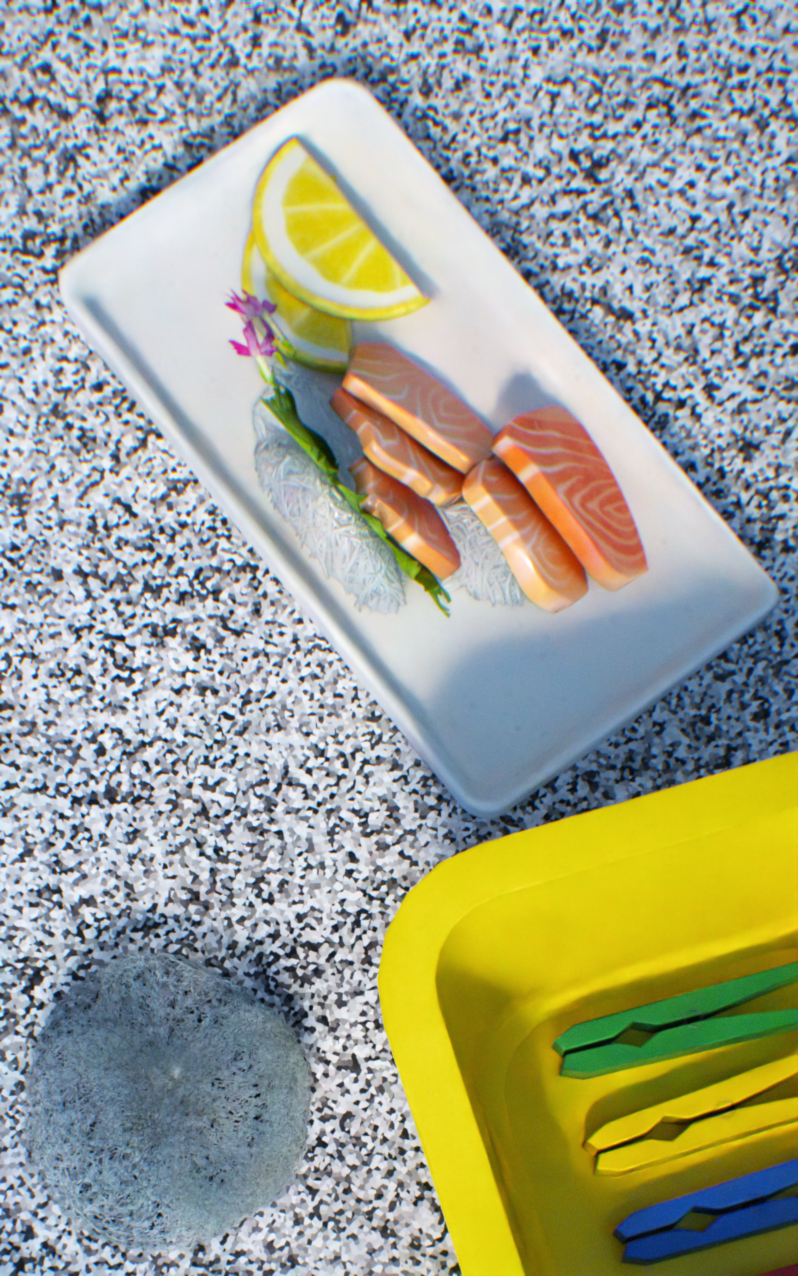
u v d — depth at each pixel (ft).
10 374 3.014
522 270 3.045
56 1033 2.880
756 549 2.988
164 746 2.939
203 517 2.987
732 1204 2.808
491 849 2.633
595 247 3.051
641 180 3.066
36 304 3.030
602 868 2.641
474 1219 2.567
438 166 3.066
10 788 2.928
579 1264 2.832
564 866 2.631
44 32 3.089
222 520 2.987
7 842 2.917
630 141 3.074
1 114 3.070
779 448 3.010
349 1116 2.867
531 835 2.637
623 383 3.022
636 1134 2.820
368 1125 2.866
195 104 3.076
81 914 2.904
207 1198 2.793
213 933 2.902
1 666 2.953
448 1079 2.591
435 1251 2.842
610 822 2.640
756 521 2.994
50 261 3.039
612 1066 2.834
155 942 2.899
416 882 2.915
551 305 3.038
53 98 3.075
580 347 3.029
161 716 2.945
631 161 3.070
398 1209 2.850
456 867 2.630
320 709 2.949
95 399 3.011
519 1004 2.869
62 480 2.993
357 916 2.907
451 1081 2.591
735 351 3.030
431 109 3.078
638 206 3.060
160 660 2.957
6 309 3.028
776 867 2.762
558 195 3.062
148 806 2.926
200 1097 2.848
